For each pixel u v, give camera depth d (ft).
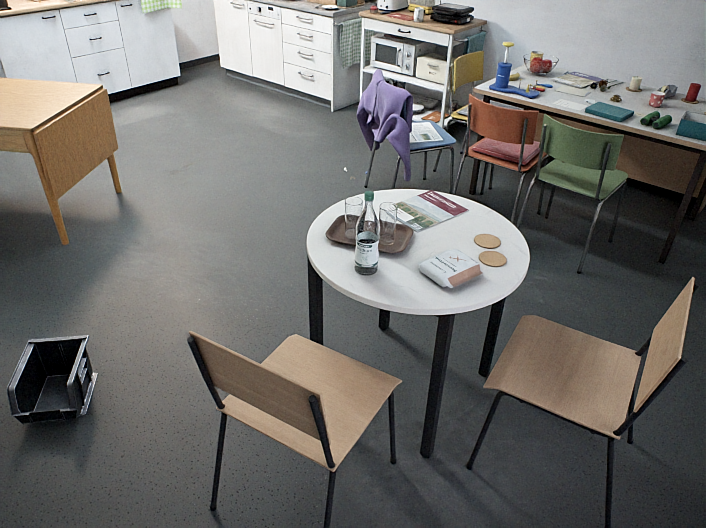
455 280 6.050
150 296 9.753
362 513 6.559
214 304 9.612
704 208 12.749
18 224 11.584
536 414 7.809
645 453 7.320
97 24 16.146
